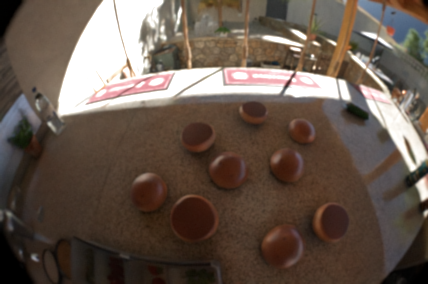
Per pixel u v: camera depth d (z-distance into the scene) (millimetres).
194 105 546
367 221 215
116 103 585
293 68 2881
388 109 637
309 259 193
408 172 270
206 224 224
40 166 294
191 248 229
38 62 285
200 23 2557
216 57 2951
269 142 420
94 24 725
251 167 364
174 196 308
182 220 227
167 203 295
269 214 279
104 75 1097
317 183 321
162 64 2216
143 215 268
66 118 534
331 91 682
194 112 516
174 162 372
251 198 307
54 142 403
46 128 455
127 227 242
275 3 4956
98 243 193
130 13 1248
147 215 270
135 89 659
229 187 306
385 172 305
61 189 262
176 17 3378
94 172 330
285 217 270
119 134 442
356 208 251
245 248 230
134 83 713
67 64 580
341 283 121
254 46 2760
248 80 687
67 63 577
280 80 706
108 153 383
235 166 310
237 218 276
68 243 149
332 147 402
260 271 192
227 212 286
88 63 827
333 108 560
